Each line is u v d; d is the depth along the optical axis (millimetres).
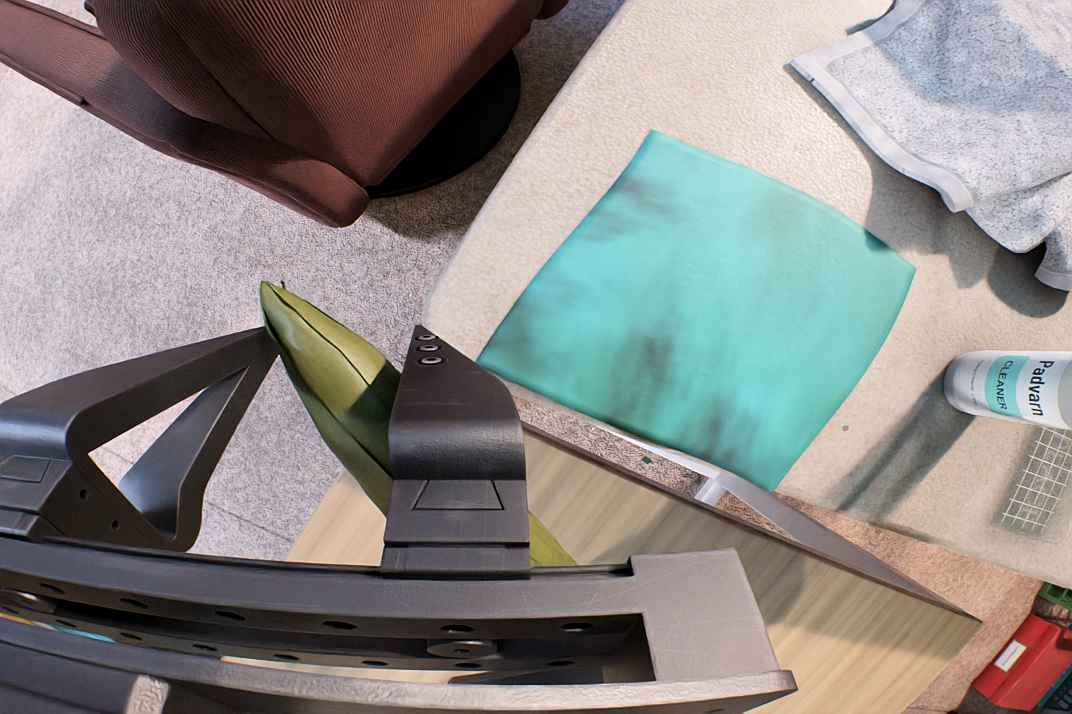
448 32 509
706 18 206
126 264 920
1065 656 875
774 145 207
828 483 209
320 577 60
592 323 205
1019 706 873
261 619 58
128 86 356
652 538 288
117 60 362
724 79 206
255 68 323
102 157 915
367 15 364
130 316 921
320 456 935
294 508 933
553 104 206
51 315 914
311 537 283
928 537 211
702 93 206
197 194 924
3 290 909
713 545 289
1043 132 166
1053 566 214
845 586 292
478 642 65
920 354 210
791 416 207
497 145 940
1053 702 937
